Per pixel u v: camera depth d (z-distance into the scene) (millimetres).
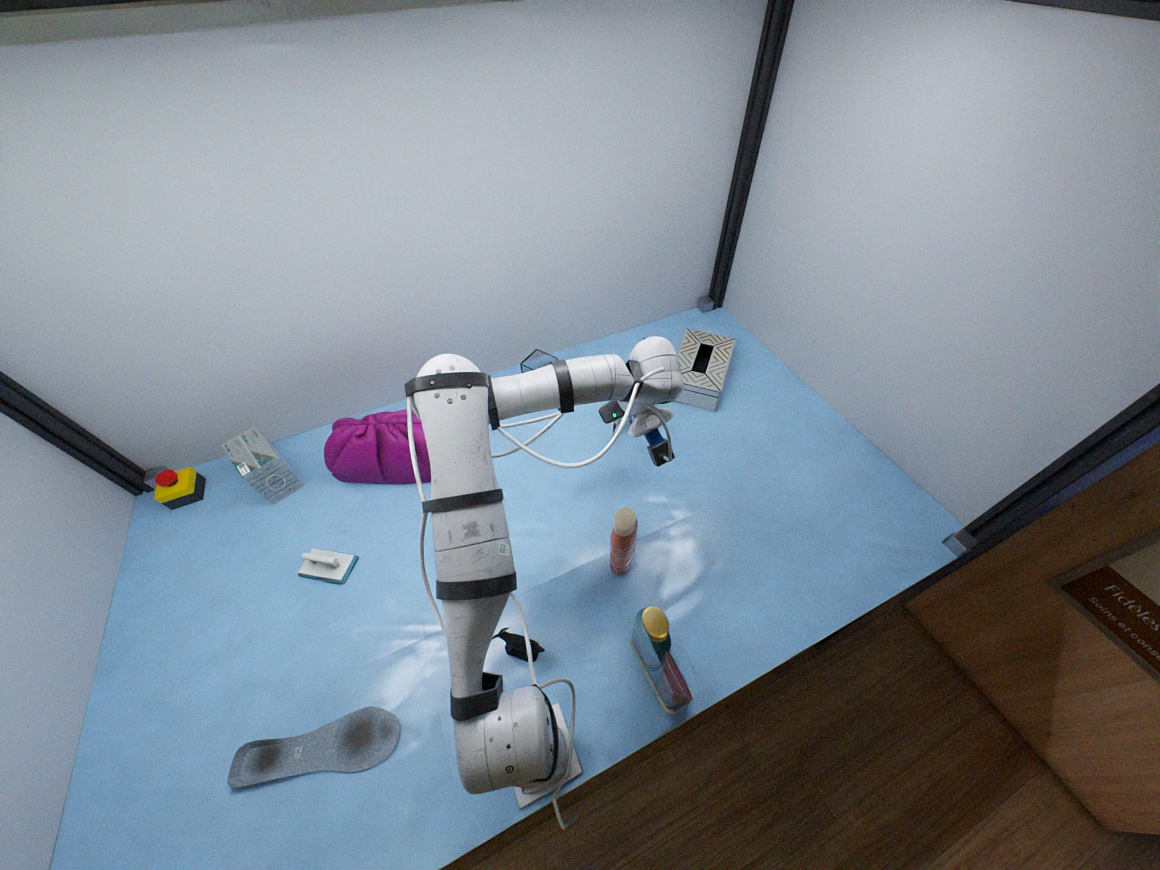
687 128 1068
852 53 866
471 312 1165
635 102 976
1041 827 1295
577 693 797
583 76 898
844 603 890
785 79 1016
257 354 1005
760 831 1300
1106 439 693
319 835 682
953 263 831
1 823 630
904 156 845
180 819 696
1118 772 1203
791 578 924
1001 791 1348
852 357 1110
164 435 1043
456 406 537
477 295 1138
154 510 1052
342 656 843
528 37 817
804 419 1199
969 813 1318
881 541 973
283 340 1008
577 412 1229
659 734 757
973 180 760
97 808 707
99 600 892
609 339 1427
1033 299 741
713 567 941
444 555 512
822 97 951
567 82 893
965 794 1345
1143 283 623
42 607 785
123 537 1002
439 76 801
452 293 1105
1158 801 1139
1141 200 599
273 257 886
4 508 784
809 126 1001
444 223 981
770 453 1129
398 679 816
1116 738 1178
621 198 1122
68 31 331
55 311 800
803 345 1246
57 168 682
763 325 1368
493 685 553
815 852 1270
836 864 1253
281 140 770
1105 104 598
